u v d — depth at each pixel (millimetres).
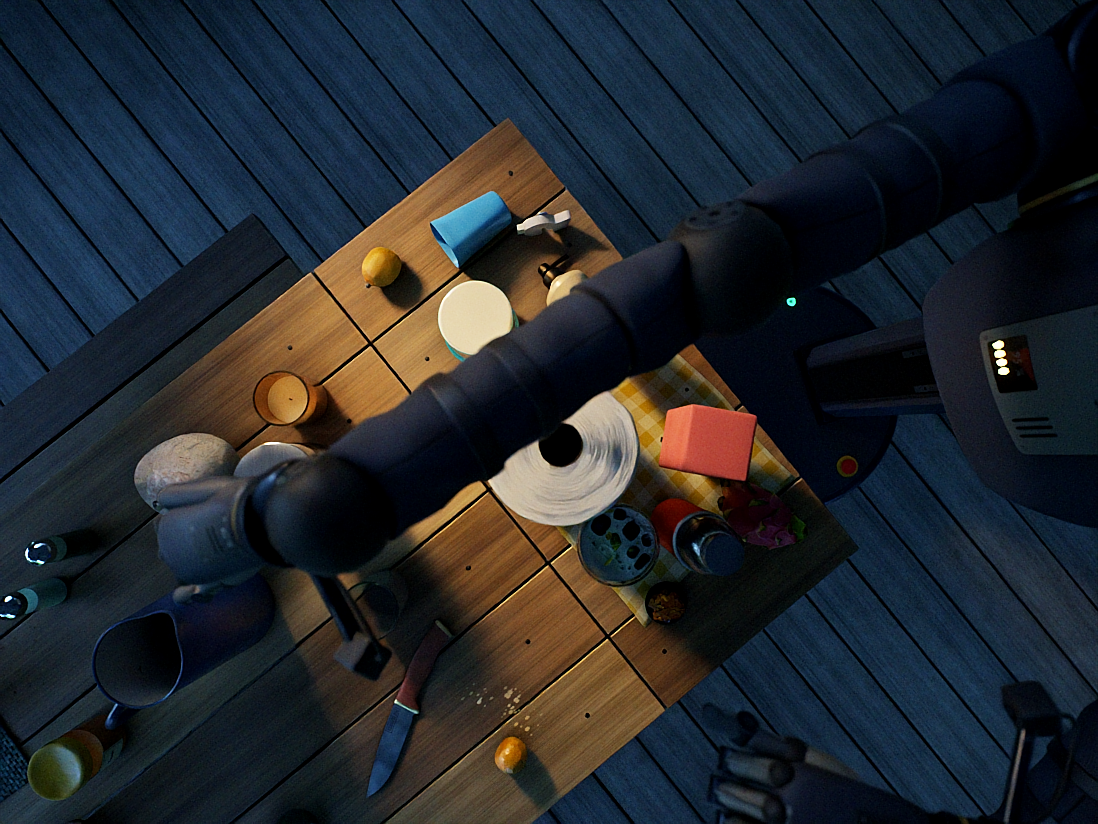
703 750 1588
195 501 426
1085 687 1614
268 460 679
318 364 857
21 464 1132
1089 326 479
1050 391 520
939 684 1606
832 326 1359
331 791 842
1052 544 1622
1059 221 479
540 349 374
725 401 867
